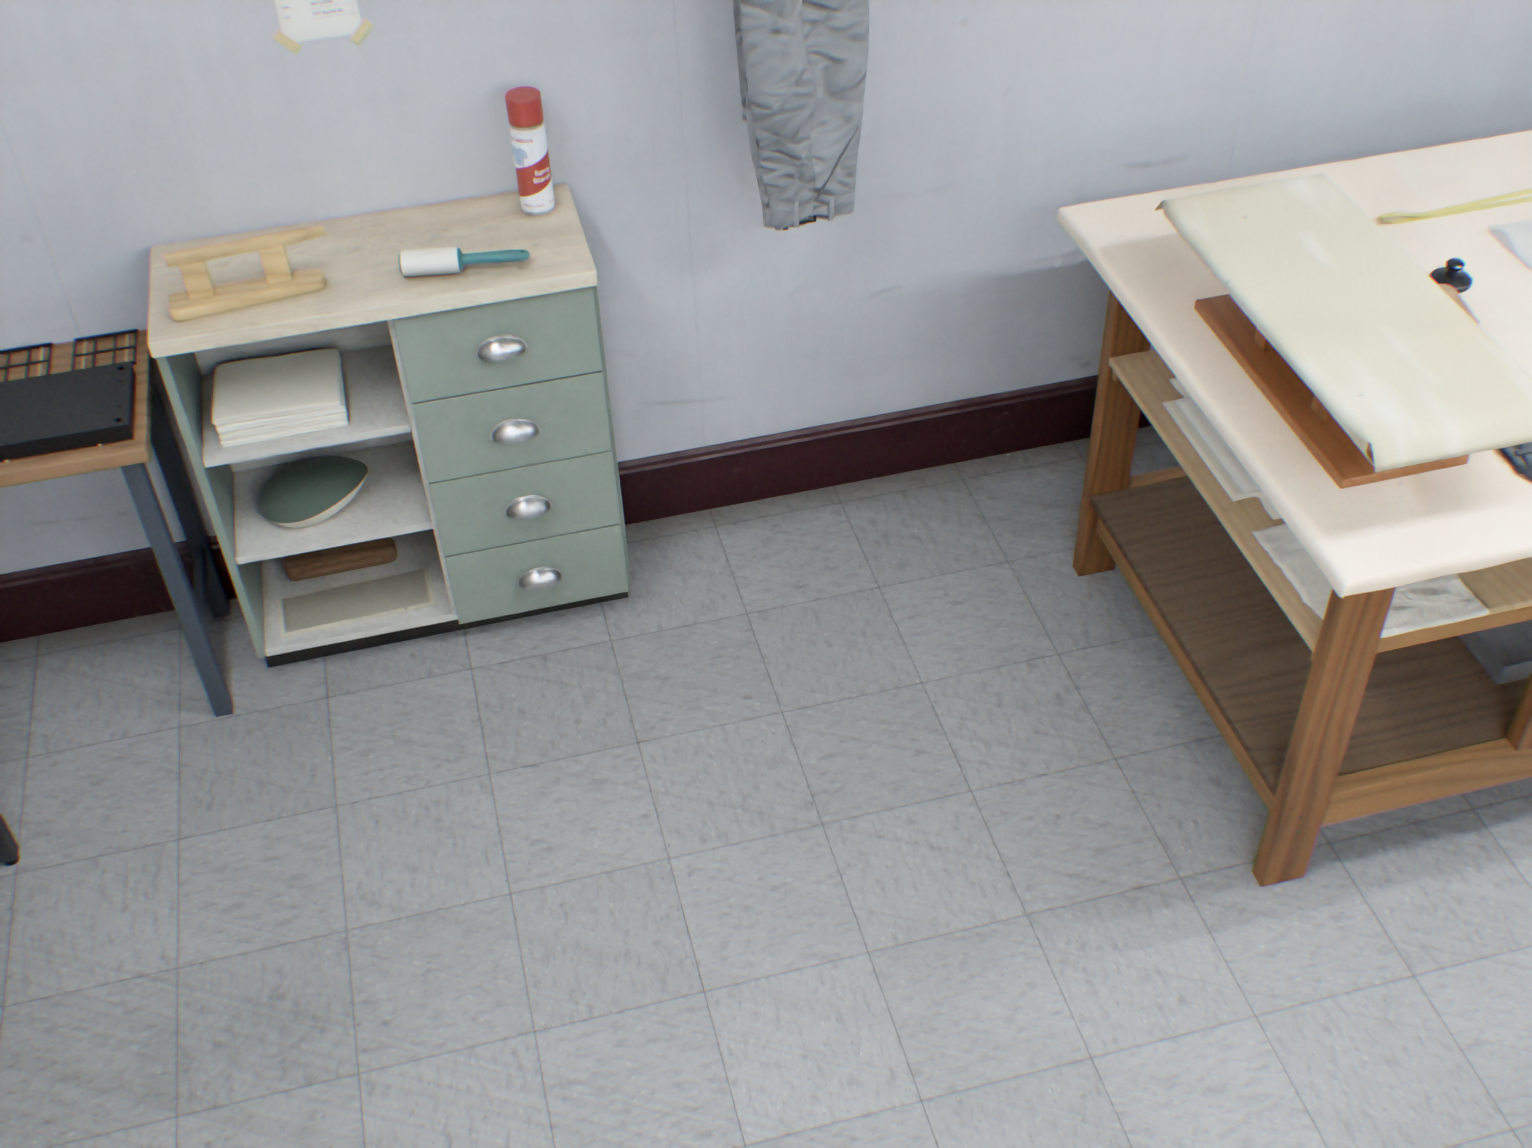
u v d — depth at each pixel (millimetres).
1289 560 2829
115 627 3660
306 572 3603
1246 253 2713
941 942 2994
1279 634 3207
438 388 3110
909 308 3677
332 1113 2779
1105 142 3517
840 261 3548
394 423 3190
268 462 3503
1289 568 2815
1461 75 3636
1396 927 2990
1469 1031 2832
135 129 2975
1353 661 2668
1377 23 3492
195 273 2907
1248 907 3031
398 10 2953
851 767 3303
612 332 3521
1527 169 3224
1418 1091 2753
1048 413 3969
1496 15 3554
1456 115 3706
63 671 3564
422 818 3239
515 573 3462
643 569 3751
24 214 3027
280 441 3158
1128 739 3337
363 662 3558
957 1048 2836
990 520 3841
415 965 2990
